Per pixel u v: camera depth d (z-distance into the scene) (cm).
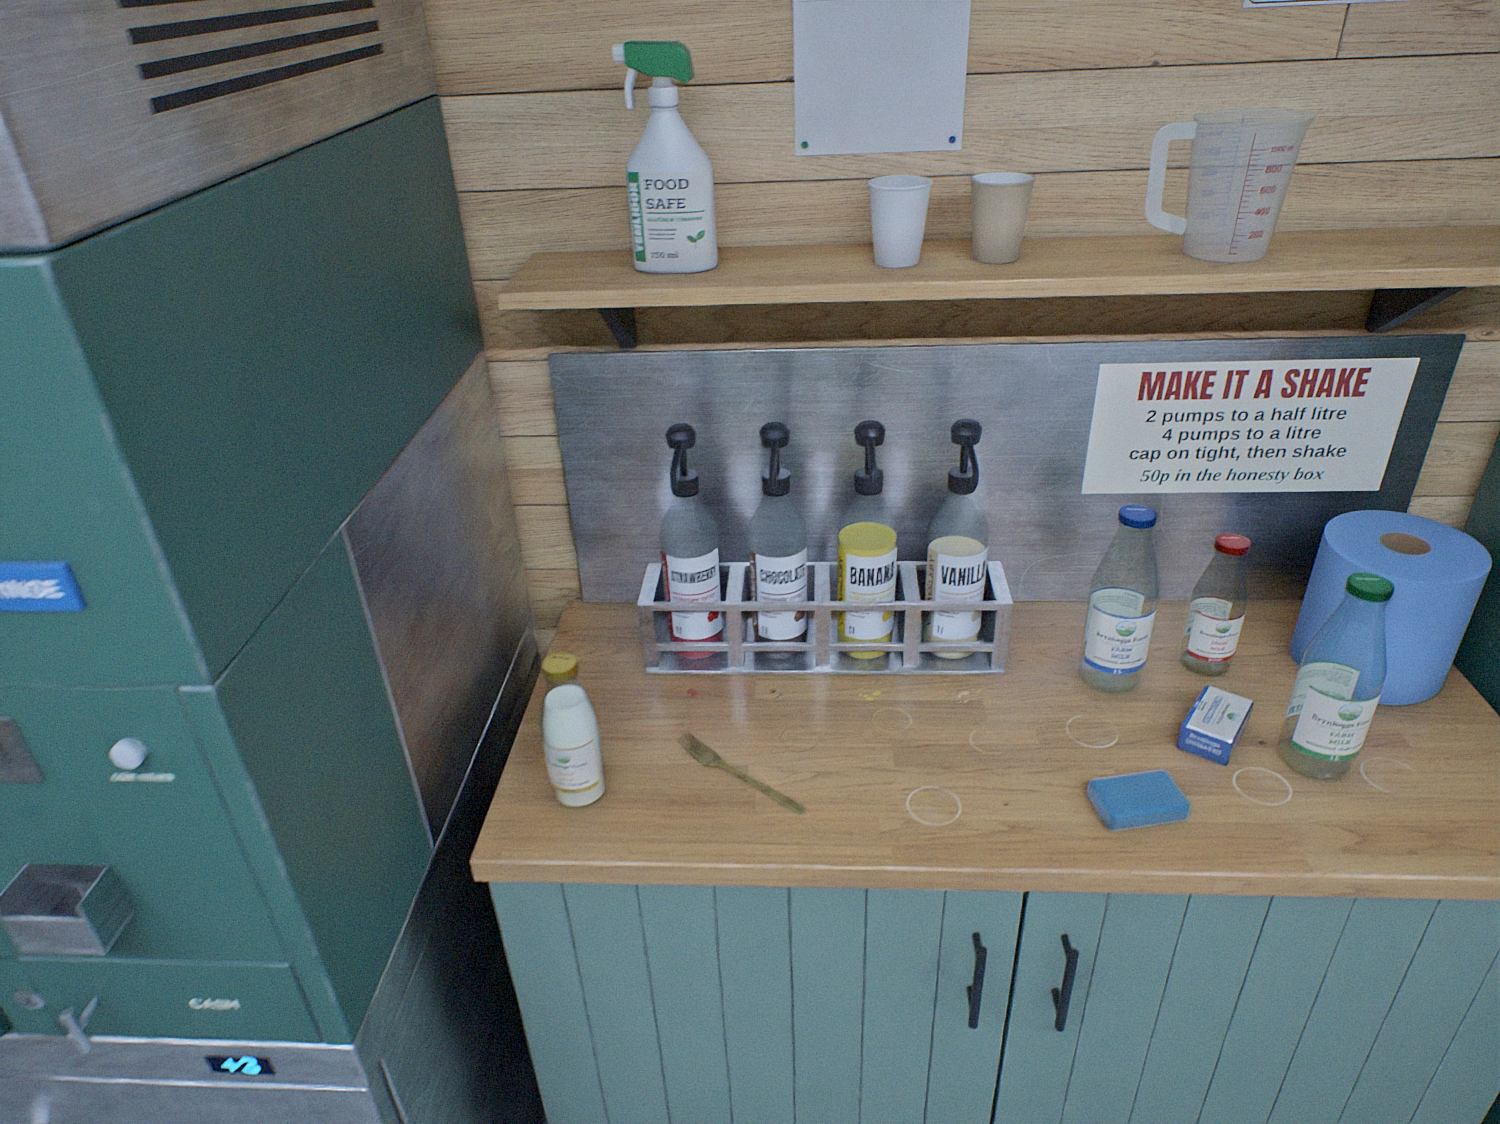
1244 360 139.2
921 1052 135.4
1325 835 117.7
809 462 151.2
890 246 122.3
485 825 124.9
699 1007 133.3
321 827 96.9
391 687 113.0
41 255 63.1
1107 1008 128.4
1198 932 120.1
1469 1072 130.6
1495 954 119.0
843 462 150.8
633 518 158.0
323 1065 105.3
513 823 125.0
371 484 108.2
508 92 129.7
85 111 66.0
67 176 64.3
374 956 108.3
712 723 139.4
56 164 63.4
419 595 121.1
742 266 127.3
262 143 87.1
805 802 125.8
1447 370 138.2
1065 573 158.4
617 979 131.4
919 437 148.0
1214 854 116.0
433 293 126.1
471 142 133.0
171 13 74.9
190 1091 109.3
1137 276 116.6
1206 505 150.8
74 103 65.0
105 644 77.8
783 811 124.7
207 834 88.1
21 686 80.7
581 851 120.6
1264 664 145.1
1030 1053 134.1
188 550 76.6
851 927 123.4
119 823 88.1
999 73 125.3
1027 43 123.1
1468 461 147.4
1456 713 134.5
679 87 128.1
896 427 147.4
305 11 94.6
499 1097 150.4
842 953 126.0
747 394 146.2
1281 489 148.7
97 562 73.8
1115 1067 134.5
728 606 143.3
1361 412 141.9
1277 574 156.2
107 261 67.9
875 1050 135.8
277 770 89.0
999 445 147.9
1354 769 126.5
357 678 104.6
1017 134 128.5
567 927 126.7
